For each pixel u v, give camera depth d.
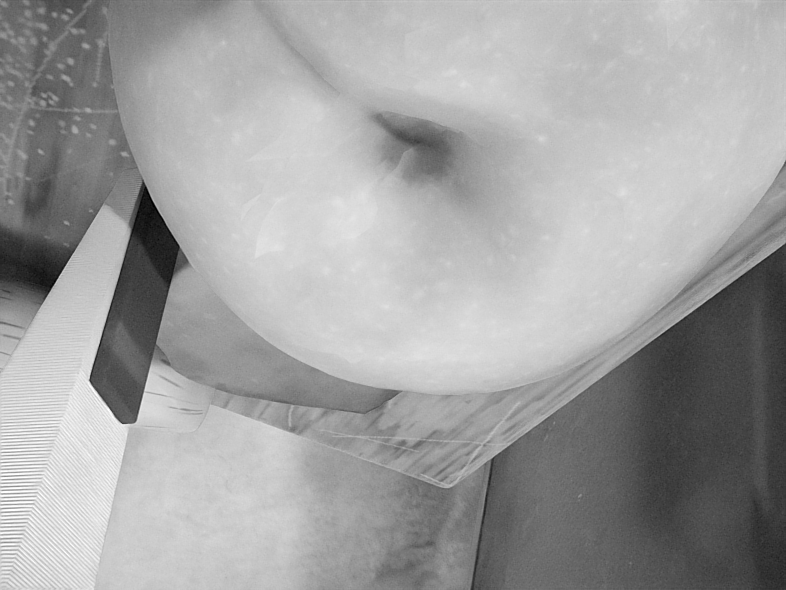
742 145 0.089
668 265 0.096
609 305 0.096
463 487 1.053
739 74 0.085
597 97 0.083
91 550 0.103
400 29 0.078
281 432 1.002
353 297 0.097
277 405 0.291
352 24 0.080
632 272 0.093
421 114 0.087
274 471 0.980
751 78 0.086
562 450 0.725
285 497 0.972
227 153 0.090
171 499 0.927
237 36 0.087
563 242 0.090
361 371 0.103
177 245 0.127
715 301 0.604
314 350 0.102
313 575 0.946
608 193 0.087
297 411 0.292
